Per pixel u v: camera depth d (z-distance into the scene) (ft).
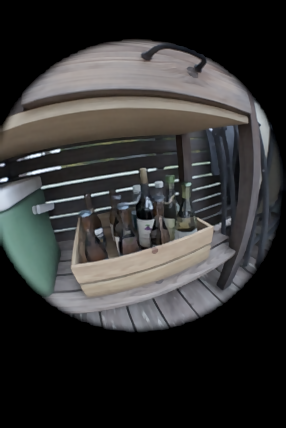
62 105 0.542
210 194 2.876
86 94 0.549
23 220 0.869
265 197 1.370
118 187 2.227
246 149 1.055
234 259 1.299
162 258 1.086
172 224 1.523
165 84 0.609
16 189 0.837
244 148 1.075
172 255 1.114
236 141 1.668
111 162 2.120
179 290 1.680
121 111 0.685
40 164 1.792
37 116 0.513
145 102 0.659
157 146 2.293
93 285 0.946
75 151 1.927
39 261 0.943
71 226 2.112
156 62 0.567
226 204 2.189
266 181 1.336
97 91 0.542
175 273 1.190
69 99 0.556
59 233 2.067
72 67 0.459
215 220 3.112
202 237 1.188
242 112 0.875
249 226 1.184
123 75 0.541
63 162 1.902
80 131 1.027
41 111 0.514
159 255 1.068
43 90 0.447
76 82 0.487
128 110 0.682
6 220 0.673
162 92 0.630
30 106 0.479
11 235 0.699
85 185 2.065
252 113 0.906
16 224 0.753
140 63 0.547
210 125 1.224
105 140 2.026
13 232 0.715
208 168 2.716
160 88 0.607
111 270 0.963
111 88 0.544
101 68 0.503
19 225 0.789
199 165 2.626
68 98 0.544
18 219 0.793
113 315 1.340
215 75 0.688
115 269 0.972
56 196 1.954
